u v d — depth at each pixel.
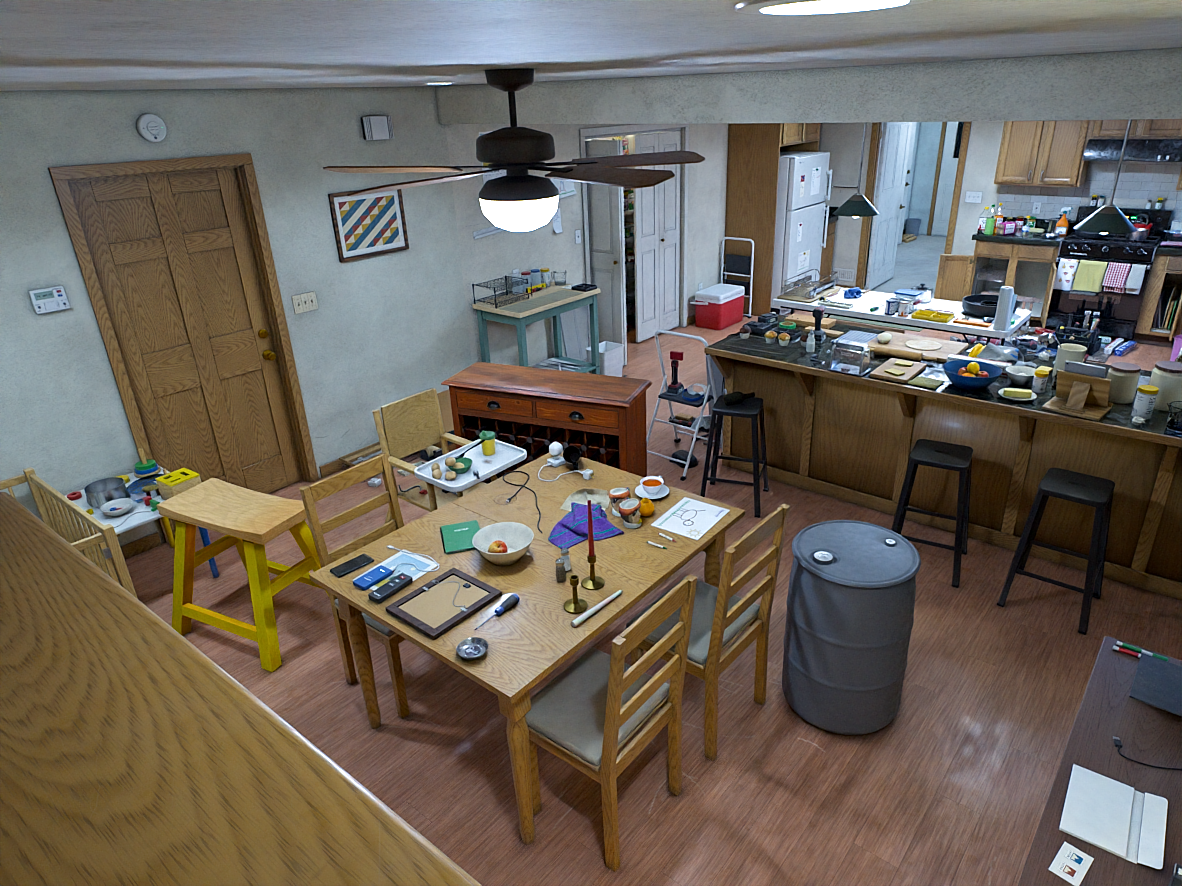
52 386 3.999
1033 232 7.962
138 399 4.390
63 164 3.819
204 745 0.494
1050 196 7.989
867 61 2.890
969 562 4.179
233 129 4.386
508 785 2.922
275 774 0.471
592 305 6.409
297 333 4.971
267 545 4.560
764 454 4.876
